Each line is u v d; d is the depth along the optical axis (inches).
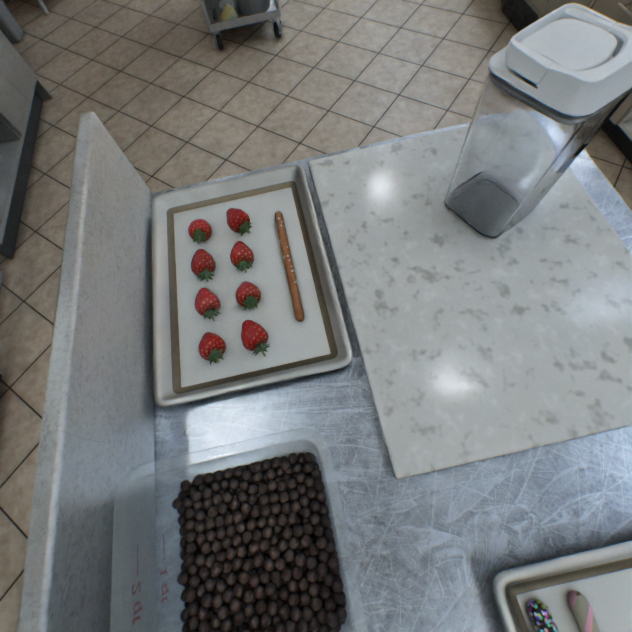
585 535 12.49
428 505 13.30
